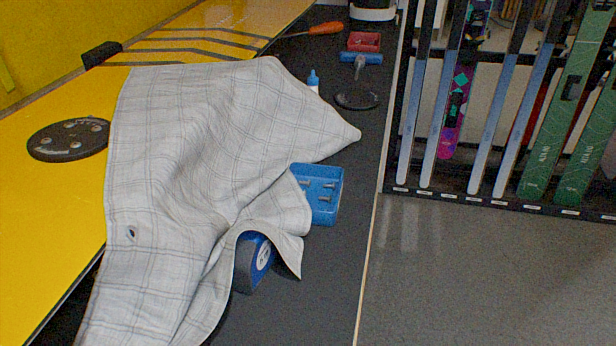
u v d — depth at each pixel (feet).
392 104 5.813
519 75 10.681
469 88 6.601
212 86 2.117
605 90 5.378
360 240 1.819
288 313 1.517
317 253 1.756
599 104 5.487
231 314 1.513
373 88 3.104
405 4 5.038
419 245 5.801
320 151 2.278
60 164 1.592
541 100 6.463
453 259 5.595
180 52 2.543
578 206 6.336
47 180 1.513
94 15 2.977
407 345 4.576
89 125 1.775
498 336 4.674
